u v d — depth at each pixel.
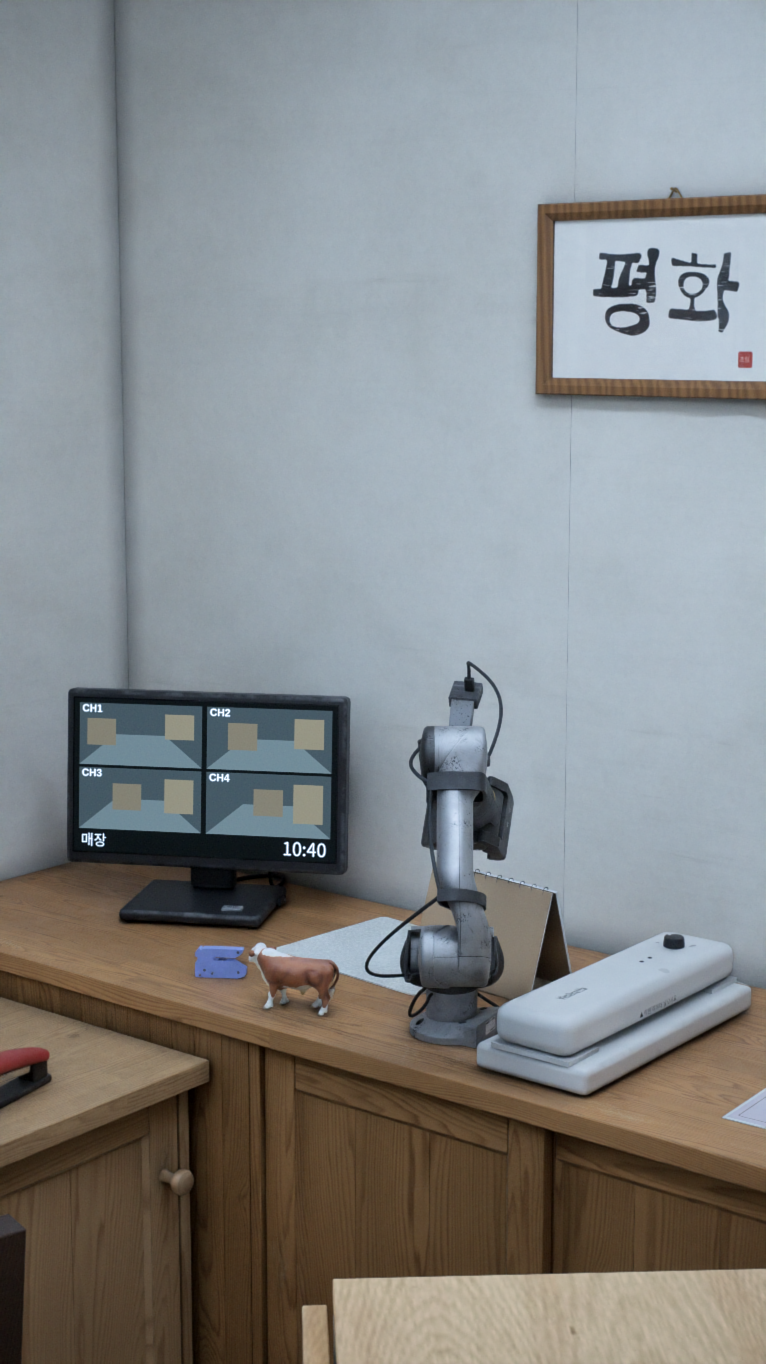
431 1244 2.515
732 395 2.659
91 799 3.124
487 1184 2.447
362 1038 2.558
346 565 3.130
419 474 3.019
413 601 3.058
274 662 3.251
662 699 2.808
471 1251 2.476
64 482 3.303
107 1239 2.621
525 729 2.961
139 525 3.400
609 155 2.746
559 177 2.799
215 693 3.085
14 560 3.237
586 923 2.939
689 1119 2.296
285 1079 2.622
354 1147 2.575
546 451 2.873
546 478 2.879
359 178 3.015
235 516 3.261
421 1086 2.449
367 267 3.028
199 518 3.311
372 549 3.094
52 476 3.281
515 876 3.008
